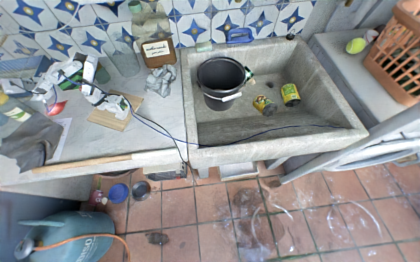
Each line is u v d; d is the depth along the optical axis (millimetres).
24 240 704
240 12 727
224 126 762
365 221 1154
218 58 820
